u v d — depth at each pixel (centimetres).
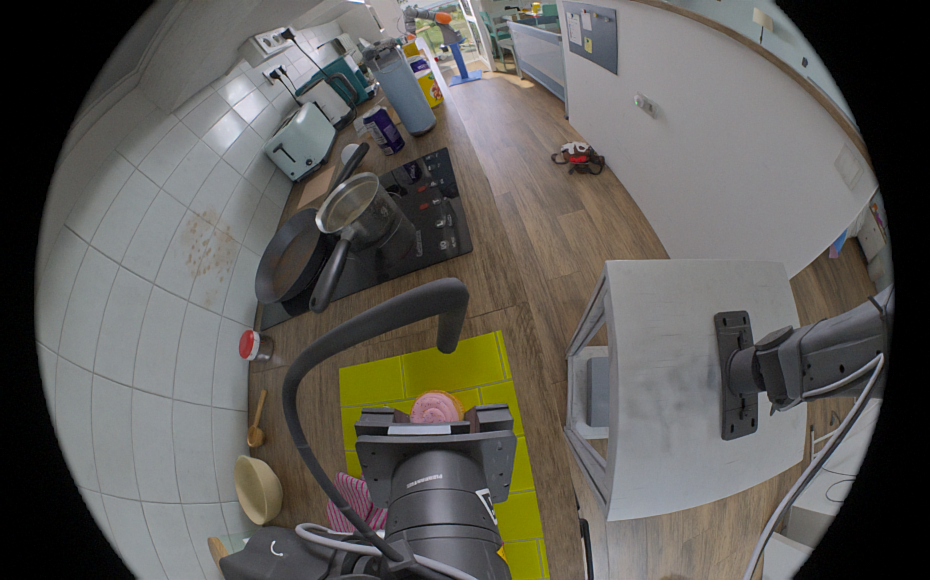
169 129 21.7
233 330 41.6
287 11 25.4
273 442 34.2
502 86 221.1
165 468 15.1
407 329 34.0
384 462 13.3
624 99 86.7
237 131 44.7
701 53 28.9
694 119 51.9
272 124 59.6
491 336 30.0
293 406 6.1
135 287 18.8
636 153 101.7
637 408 25.9
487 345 29.7
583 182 139.9
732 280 25.8
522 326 29.3
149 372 19.3
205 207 36.8
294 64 68.3
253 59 30.6
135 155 14.3
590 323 51.9
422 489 10.4
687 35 28.2
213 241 39.2
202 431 26.5
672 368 25.9
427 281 35.9
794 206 24.4
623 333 30.0
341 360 35.6
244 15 12.9
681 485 19.2
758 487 41.8
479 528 8.5
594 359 81.6
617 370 28.7
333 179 59.4
